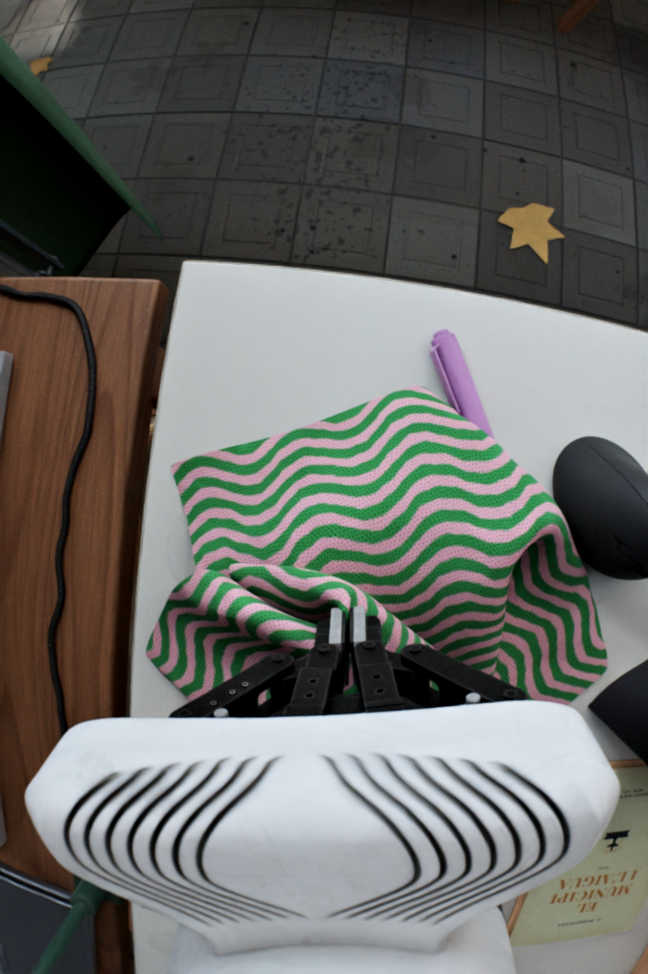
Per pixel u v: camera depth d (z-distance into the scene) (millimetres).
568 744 65
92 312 377
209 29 1117
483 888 63
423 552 290
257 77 1118
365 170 1112
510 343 325
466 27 1087
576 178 1090
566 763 62
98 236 981
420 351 328
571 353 323
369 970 63
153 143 1131
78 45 1134
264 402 332
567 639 319
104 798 65
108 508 379
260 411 333
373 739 71
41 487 382
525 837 59
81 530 381
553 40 1080
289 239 1124
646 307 1090
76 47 1134
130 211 1138
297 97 1113
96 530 380
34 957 372
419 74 1098
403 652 209
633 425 322
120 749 72
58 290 378
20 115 609
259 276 331
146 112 1130
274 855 62
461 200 1104
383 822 61
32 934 371
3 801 392
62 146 727
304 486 310
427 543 290
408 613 305
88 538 381
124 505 380
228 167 1125
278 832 61
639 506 258
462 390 311
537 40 1078
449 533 286
